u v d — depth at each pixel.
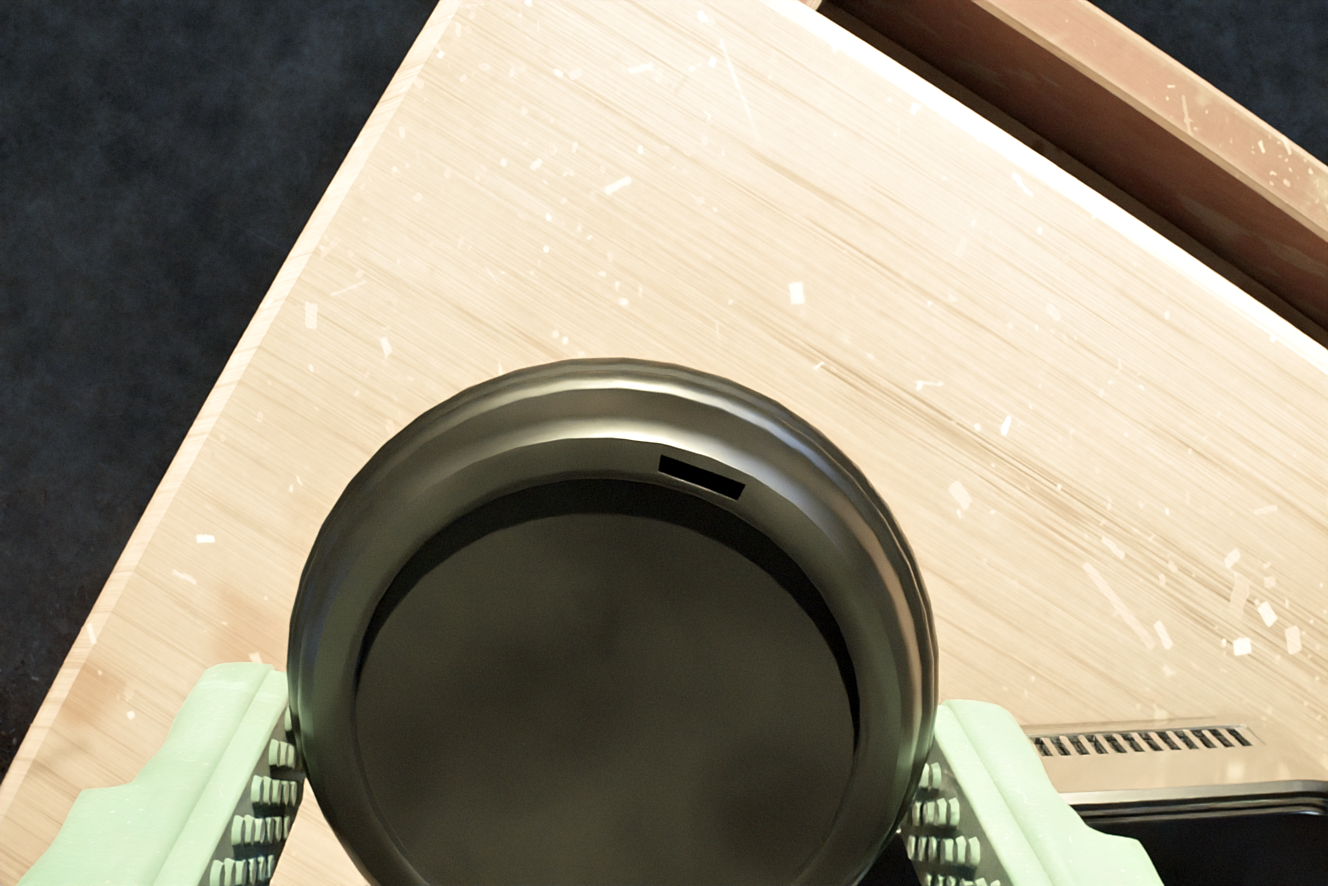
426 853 0.143
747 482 0.133
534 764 0.141
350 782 0.140
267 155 1.090
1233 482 0.241
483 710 0.140
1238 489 0.241
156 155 1.092
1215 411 0.240
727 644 0.138
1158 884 0.125
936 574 0.245
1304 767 0.218
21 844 0.255
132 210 1.098
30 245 1.103
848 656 0.138
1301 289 0.493
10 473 1.127
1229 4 1.057
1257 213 0.434
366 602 0.137
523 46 0.235
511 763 0.141
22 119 1.091
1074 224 0.237
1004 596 0.245
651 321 0.240
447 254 0.240
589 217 0.239
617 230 0.239
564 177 0.238
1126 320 0.238
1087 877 0.125
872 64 0.235
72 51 1.083
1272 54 1.061
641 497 0.136
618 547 0.137
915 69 0.521
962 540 0.244
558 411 0.136
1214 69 1.064
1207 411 0.240
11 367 1.116
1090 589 0.244
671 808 0.141
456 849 0.143
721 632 0.138
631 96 0.236
